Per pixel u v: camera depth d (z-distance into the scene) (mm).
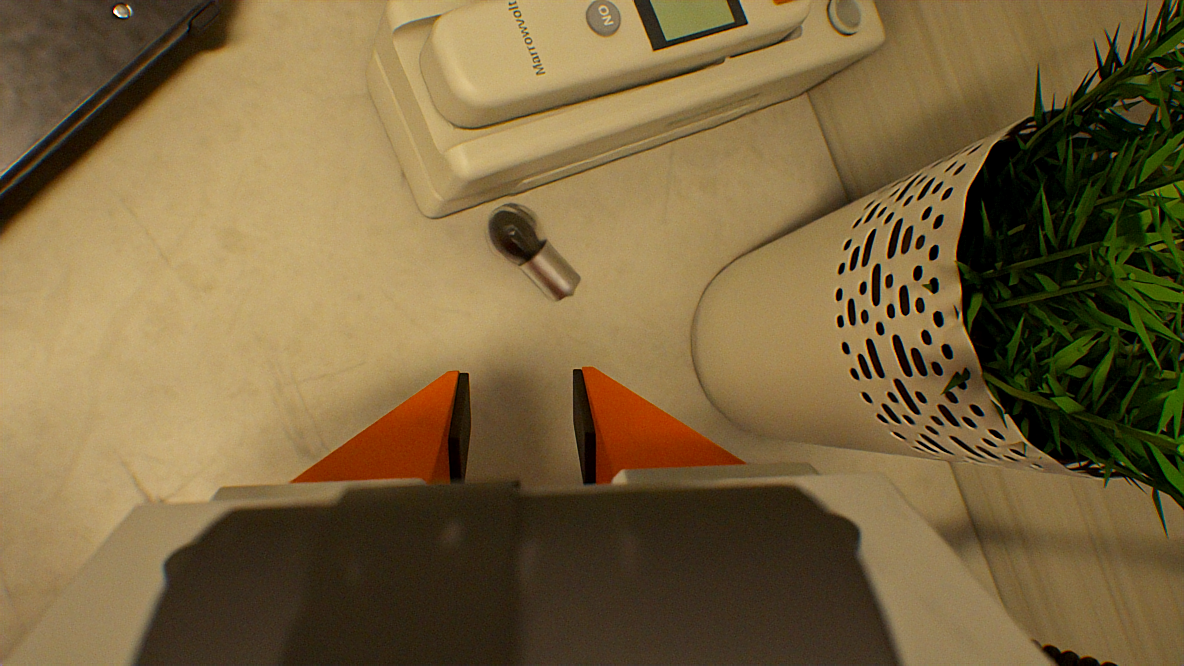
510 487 58
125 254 293
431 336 331
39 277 283
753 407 337
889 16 361
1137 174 161
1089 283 171
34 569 272
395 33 277
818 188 412
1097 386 165
